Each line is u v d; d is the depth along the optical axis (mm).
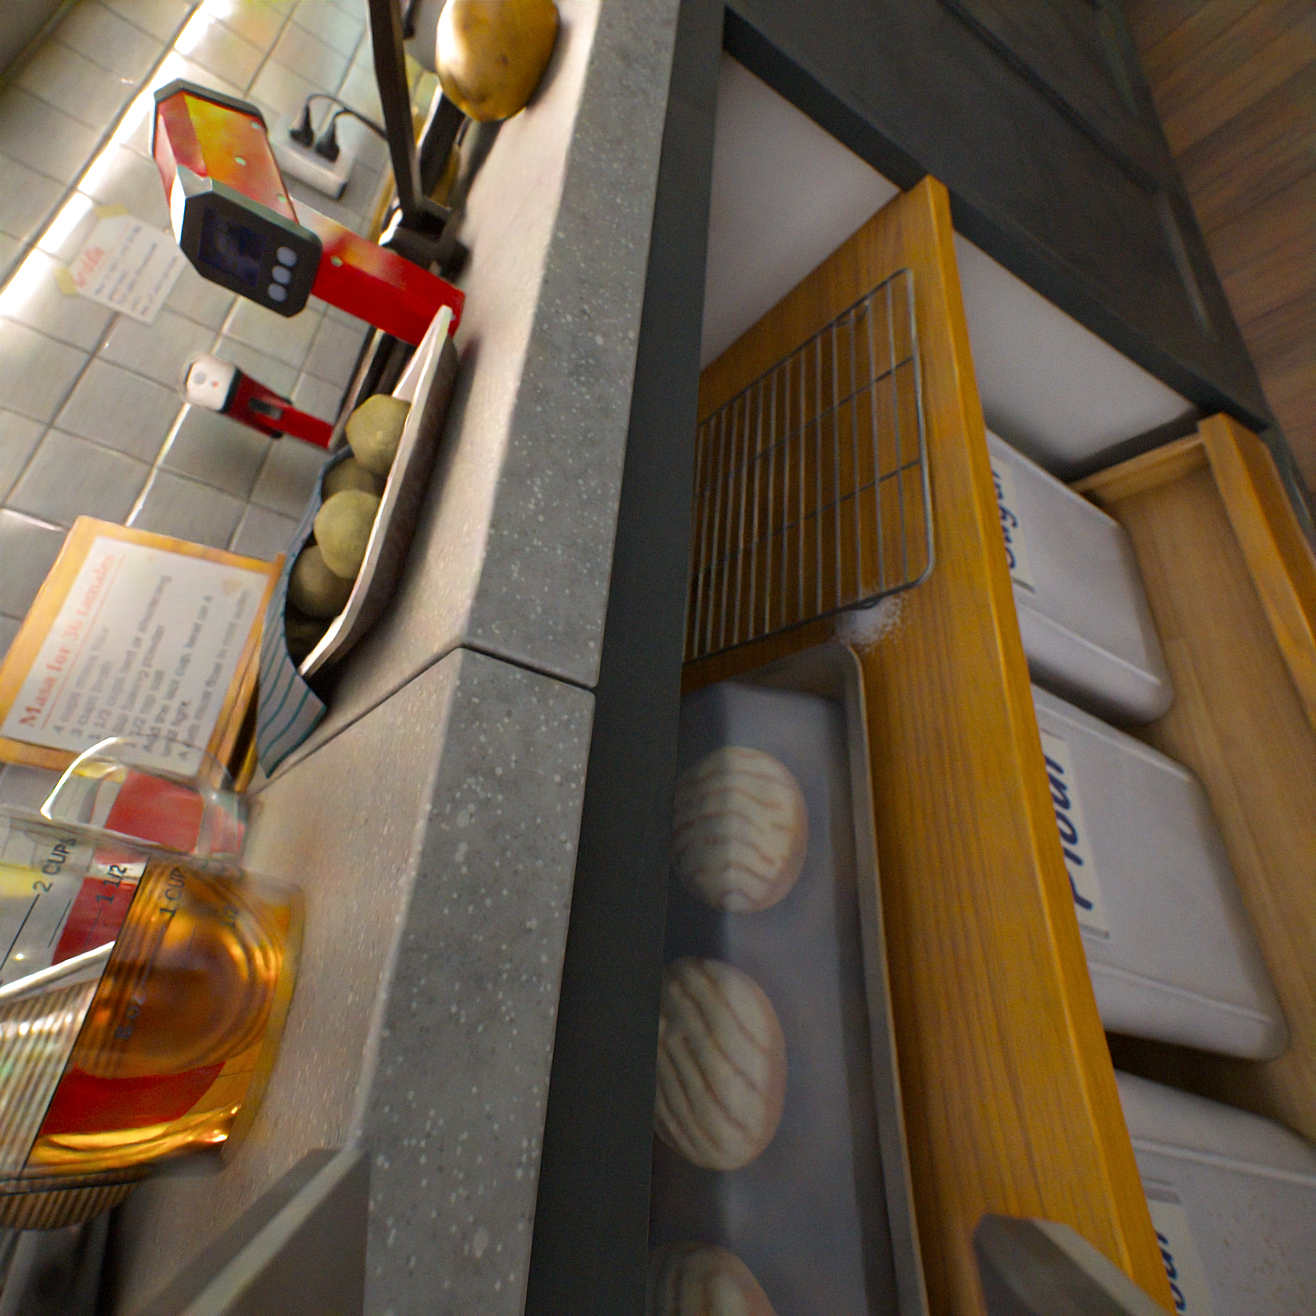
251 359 929
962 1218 300
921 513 436
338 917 209
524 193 362
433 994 161
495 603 205
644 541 268
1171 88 1057
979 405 447
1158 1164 422
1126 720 672
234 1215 199
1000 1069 303
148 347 869
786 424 567
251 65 1105
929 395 462
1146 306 665
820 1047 375
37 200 869
